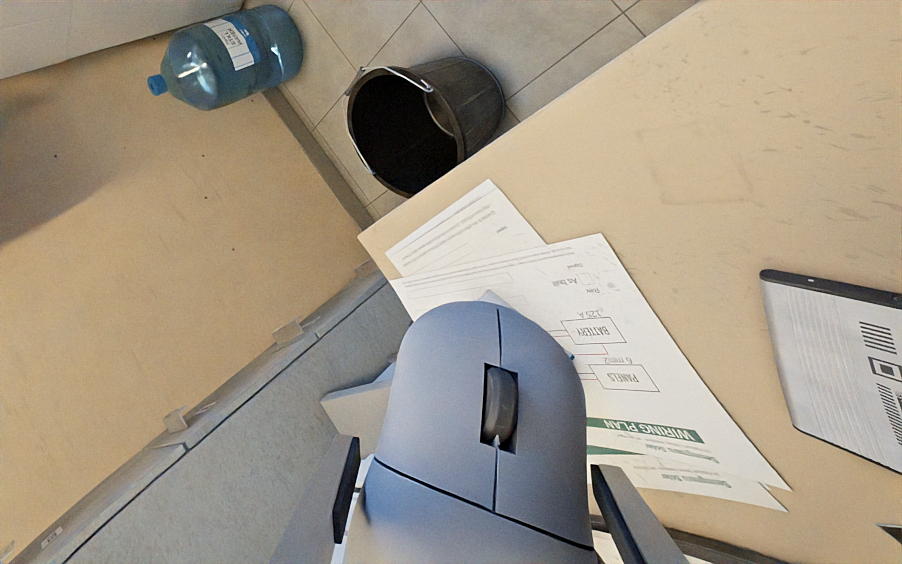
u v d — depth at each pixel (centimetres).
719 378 45.1
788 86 34.8
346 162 187.5
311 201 183.2
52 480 123.6
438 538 14.0
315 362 109.6
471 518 14.1
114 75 175.6
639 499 14.4
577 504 14.6
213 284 157.0
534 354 16.4
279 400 103.5
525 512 14.1
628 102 41.2
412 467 14.9
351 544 15.1
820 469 43.7
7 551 95.0
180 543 88.1
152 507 88.7
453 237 59.4
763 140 36.6
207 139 178.2
